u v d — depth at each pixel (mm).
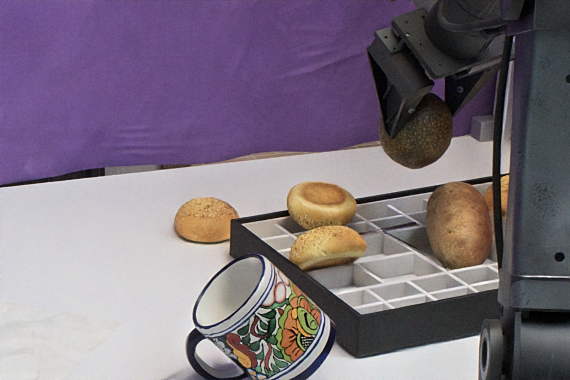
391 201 1546
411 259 1429
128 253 1533
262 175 1736
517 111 969
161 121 1760
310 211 1458
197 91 1742
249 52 1746
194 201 1568
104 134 1762
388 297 1367
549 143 959
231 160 3960
